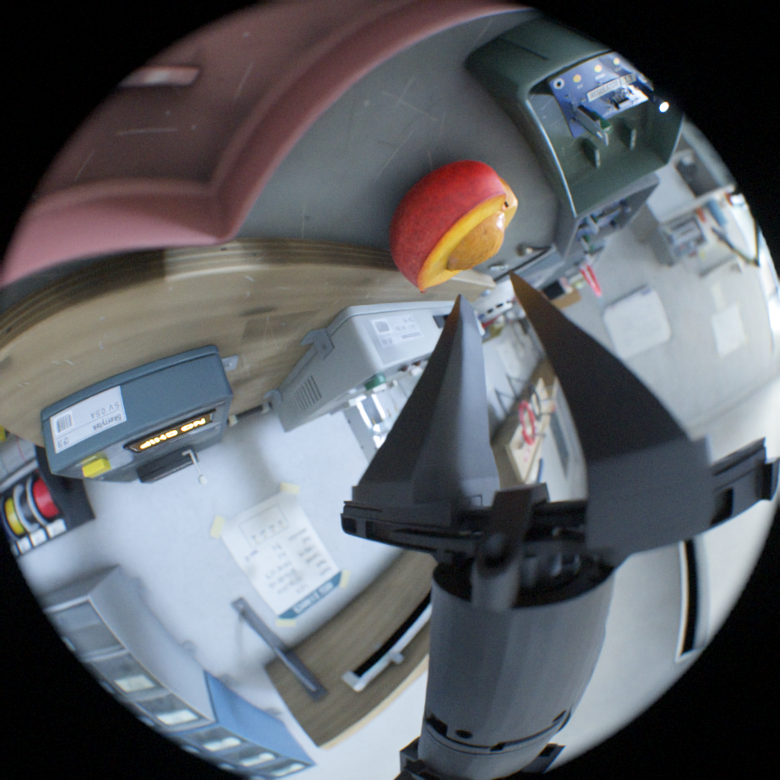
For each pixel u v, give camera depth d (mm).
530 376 1550
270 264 78
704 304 712
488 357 1120
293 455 416
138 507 214
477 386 88
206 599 224
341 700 143
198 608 207
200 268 59
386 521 92
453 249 93
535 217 154
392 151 64
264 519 341
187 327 78
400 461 64
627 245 1118
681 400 1088
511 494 54
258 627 229
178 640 150
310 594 332
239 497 330
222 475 325
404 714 266
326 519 411
